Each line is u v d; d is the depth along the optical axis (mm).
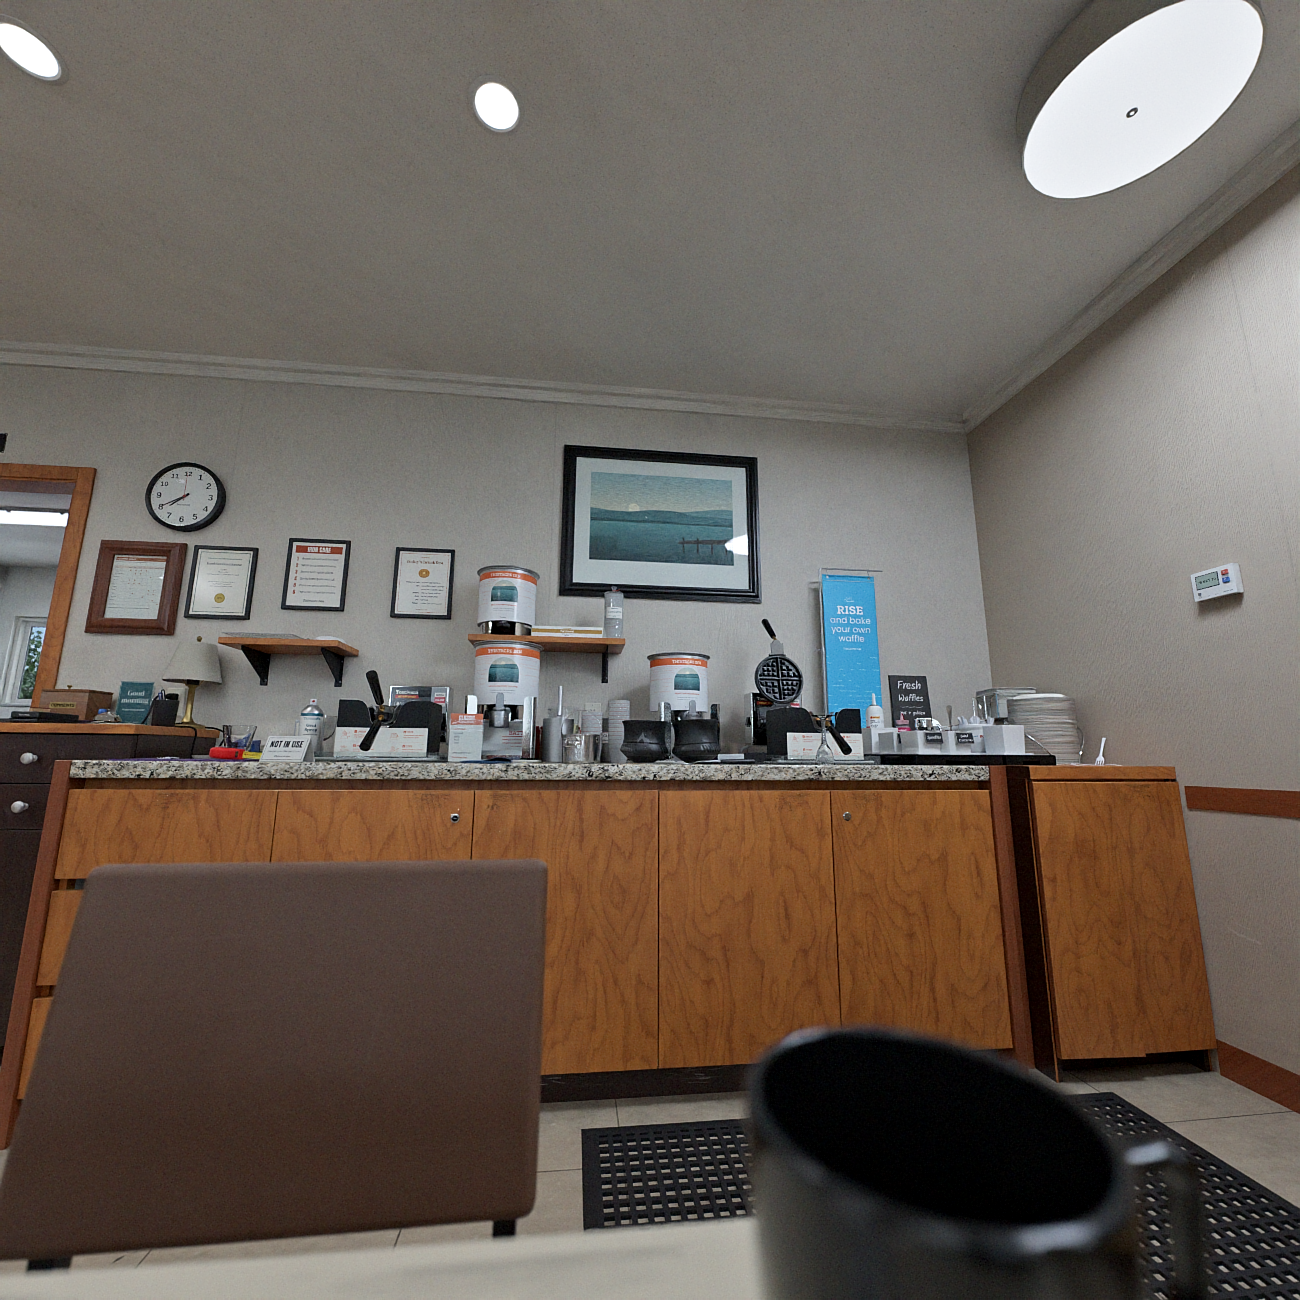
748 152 1650
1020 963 1792
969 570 2805
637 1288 202
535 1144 450
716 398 2760
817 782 1781
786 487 2769
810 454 2816
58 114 1551
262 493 2474
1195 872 1795
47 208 1824
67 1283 200
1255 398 1666
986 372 2590
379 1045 455
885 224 1871
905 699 2629
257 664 2284
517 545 2564
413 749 1760
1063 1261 96
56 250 1980
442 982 476
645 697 2510
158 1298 196
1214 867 1742
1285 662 1580
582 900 1596
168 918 466
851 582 2632
